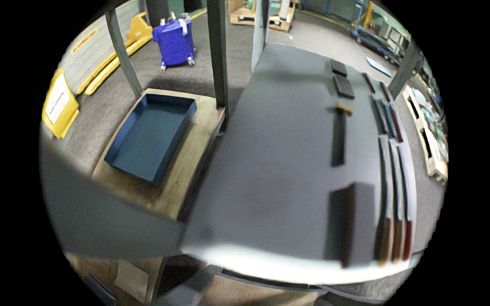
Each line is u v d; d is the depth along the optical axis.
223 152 0.287
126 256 0.158
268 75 0.397
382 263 0.167
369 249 0.183
